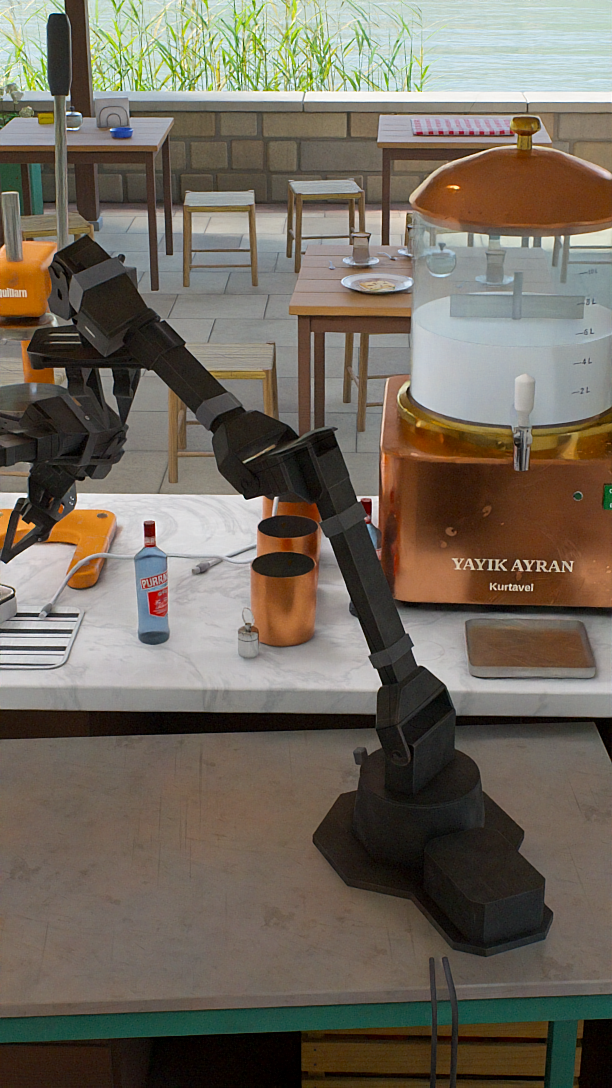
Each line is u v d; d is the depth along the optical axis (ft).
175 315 22.361
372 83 33.289
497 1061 7.630
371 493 16.239
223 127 28.713
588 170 6.431
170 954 4.978
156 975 4.886
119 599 6.926
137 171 29.078
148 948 5.005
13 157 22.890
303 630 6.499
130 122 24.521
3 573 7.174
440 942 5.029
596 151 28.646
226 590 7.007
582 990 4.869
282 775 5.931
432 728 5.328
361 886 5.281
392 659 5.253
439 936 5.057
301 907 5.196
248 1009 4.835
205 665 6.369
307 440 5.244
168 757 6.049
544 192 6.239
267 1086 8.000
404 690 5.260
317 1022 4.866
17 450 5.778
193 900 5.232
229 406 5.344
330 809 5.668
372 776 5.414
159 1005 4.802
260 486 5.200
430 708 5.447
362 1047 7.622
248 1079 8.046
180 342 5.427
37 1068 7.086
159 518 7.754
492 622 6.629
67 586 7.048
